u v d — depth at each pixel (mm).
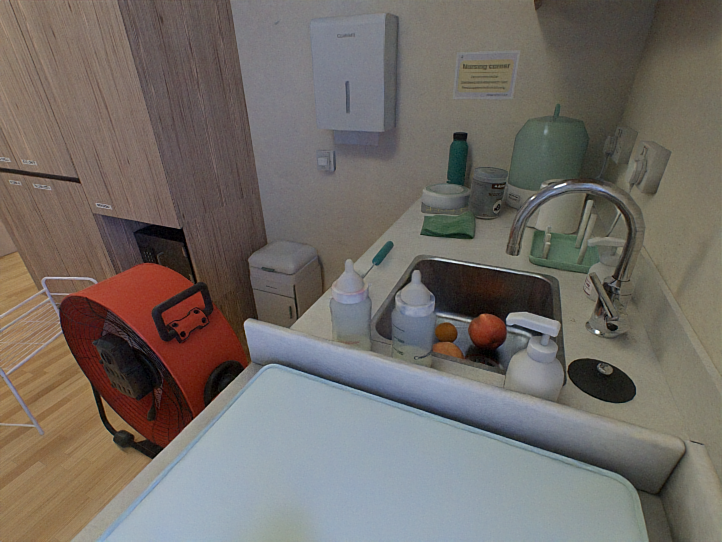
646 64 1012
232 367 1155
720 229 495
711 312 478
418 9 1257
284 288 1728
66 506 1252
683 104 702
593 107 1185
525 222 602
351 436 413
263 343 538
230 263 1788
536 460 387
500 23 1184
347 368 489
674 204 655
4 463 1396
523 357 460
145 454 1380
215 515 339
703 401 433
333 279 1961
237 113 1653
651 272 660
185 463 389
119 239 1802
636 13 1049
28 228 1989
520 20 1161
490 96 1286
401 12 1281
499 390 414
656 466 368
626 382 520
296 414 440
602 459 390
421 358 524
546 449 414
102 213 1651
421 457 390
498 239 999
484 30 1209
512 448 401
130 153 1402
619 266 577
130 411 1417
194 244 1563
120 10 1133
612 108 1167
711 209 527
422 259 895
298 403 456
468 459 387
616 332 564
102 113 1365
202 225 1584
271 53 1537
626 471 385
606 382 519
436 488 359
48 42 1313
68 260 1971
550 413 391
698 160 596
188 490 362
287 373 508
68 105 1420
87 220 1725
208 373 1100
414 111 1412
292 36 1470
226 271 1773
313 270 1840
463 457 389
